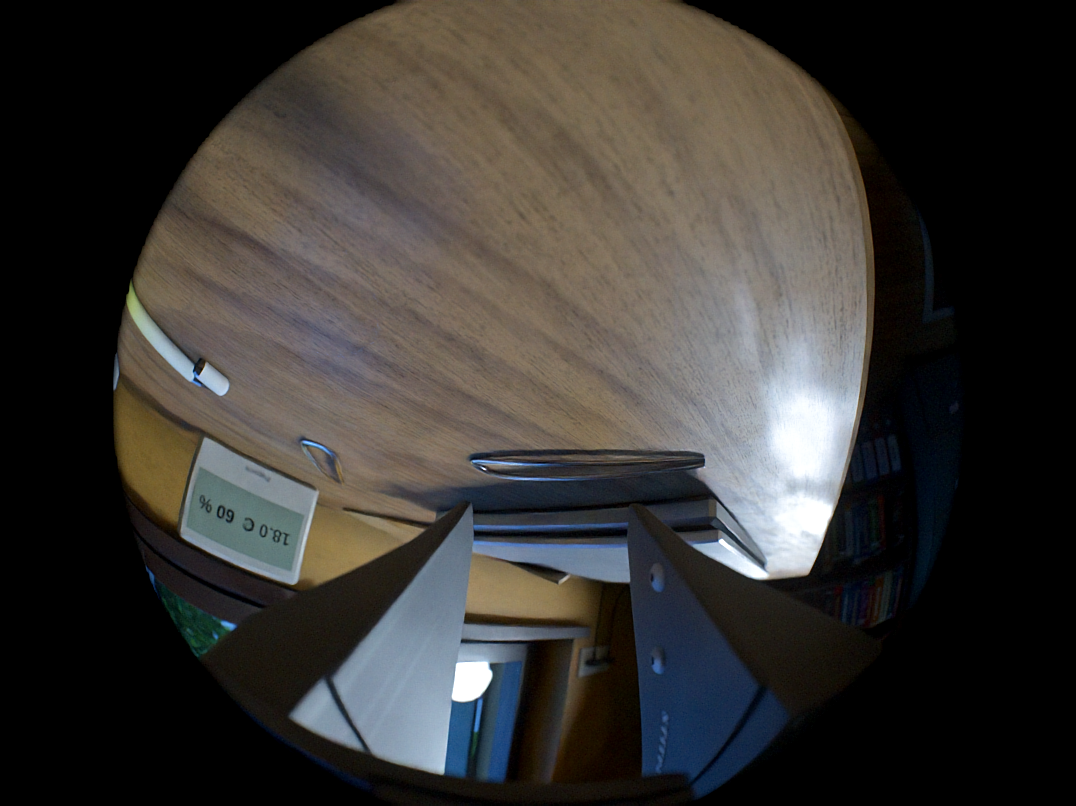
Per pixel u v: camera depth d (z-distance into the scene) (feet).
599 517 0.712
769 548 1.118
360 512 1.365
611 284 0.242
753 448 0.430
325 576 1.490
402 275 0.255
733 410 0.358
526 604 2.523
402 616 0.171
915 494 3.036
